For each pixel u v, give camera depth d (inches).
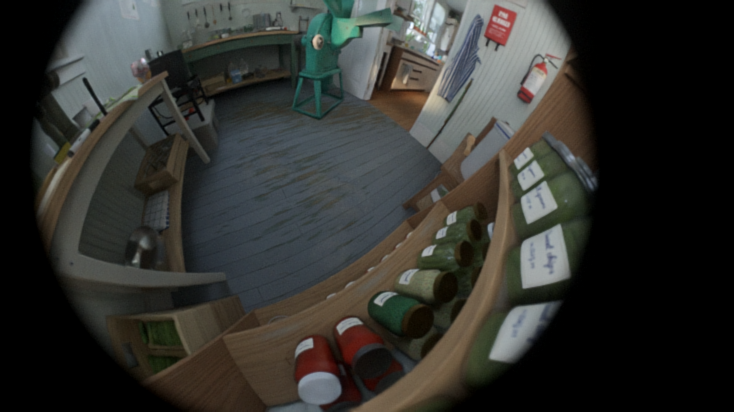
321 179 36.83
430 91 118.29
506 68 12.16
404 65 70.16
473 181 12.74
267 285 20.02
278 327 8.21
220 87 58.61
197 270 18.97
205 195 30.79
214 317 9.24
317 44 33.83
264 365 4.77
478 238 8.08
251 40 45.47
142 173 18.06
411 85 89.99
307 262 23.73
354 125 54.22
